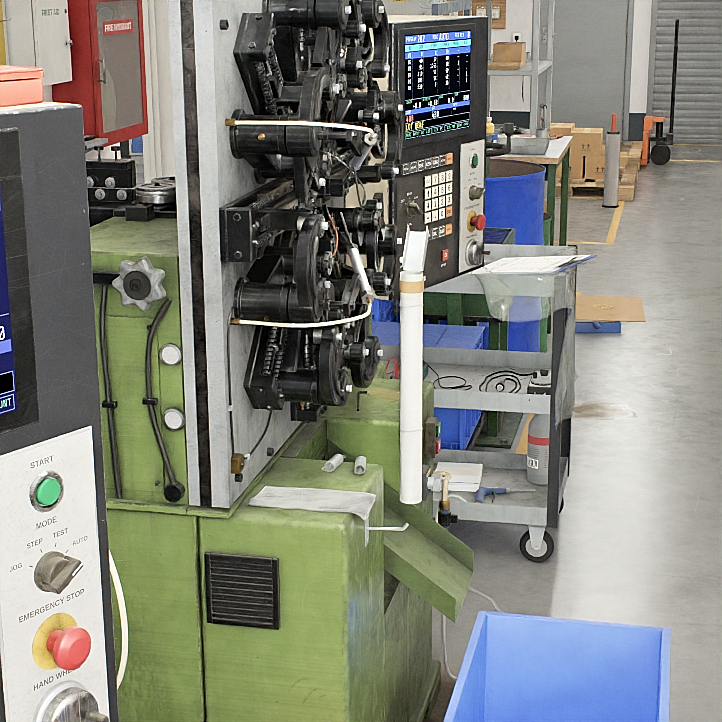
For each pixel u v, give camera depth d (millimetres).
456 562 2846
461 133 3299
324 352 2416
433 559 2794
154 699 2460
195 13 2116
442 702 3253
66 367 1252
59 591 1250
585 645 2942
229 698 2426
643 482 4631
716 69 13278
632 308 6970
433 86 3157
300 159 2254
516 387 4069
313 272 2245
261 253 2405
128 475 2351
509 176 5773
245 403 2386
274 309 2285
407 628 2926
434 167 3213
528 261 4021
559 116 13774
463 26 3235
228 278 2257
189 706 2448
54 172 1205
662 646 2829
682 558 4035
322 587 2329
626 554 4065
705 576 3915
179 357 2268
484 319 4927
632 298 7180
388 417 2841
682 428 5169
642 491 4551
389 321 5102
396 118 2852
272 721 2420
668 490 4559
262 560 2328
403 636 2883
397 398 2963
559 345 3780
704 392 5603
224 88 2186
